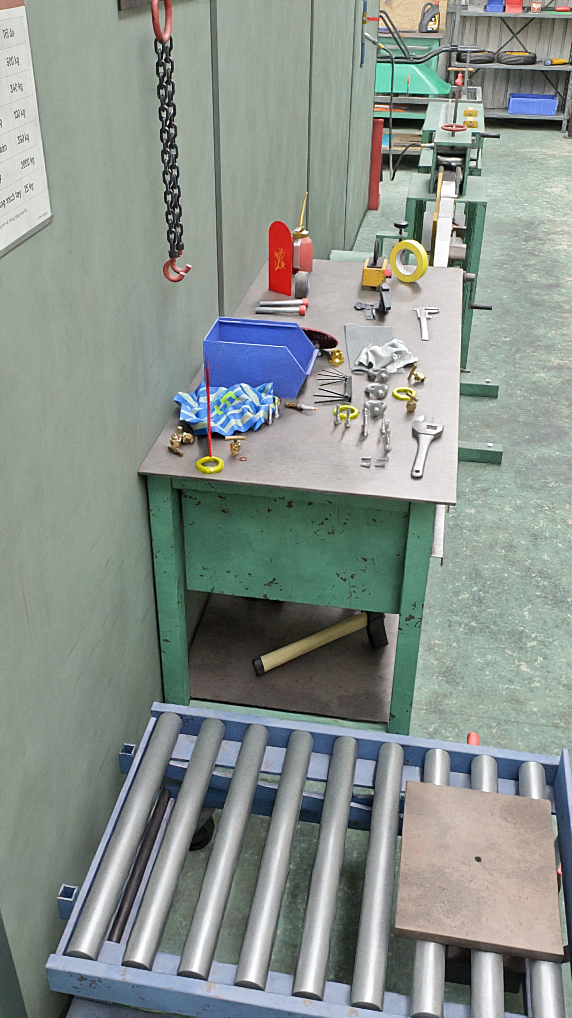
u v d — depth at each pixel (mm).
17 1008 1460
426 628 2714
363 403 2060
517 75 9462
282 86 2903
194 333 2133
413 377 2181
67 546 1476
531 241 6046
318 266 2876
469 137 3931
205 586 2034
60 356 1370
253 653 2356
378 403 1996
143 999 1419
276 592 2009
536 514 3245
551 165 7967
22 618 1330
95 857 1610
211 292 2255
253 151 2572
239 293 2580
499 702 2459
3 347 1184
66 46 1280
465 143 3834
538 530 3160
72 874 1665
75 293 1403
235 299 2536
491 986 1392
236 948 1862
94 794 1744
